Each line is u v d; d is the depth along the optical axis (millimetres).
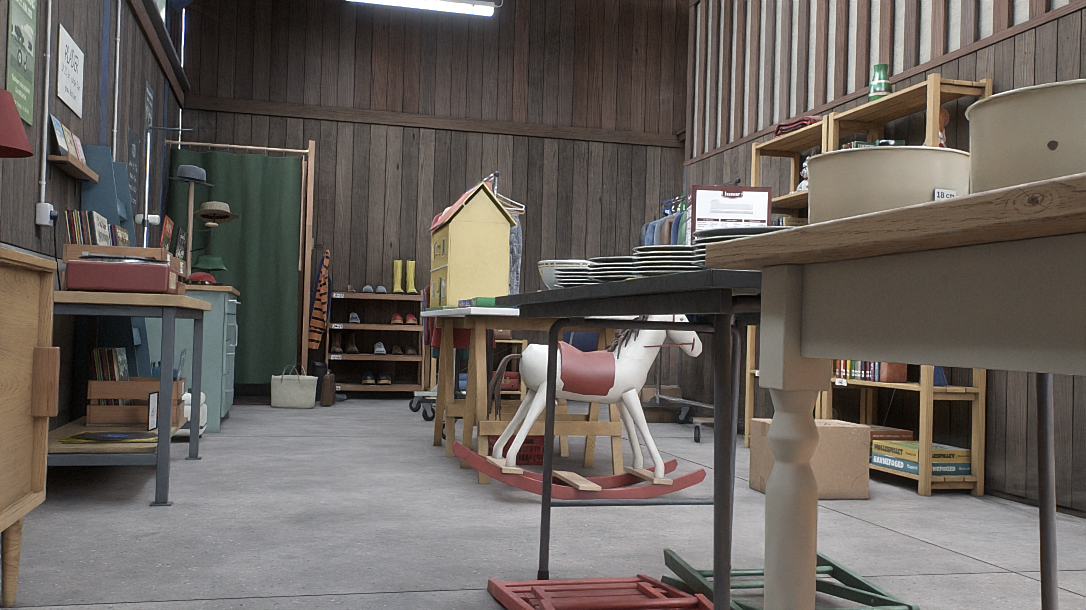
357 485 4136
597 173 9809
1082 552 3241
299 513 3490
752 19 6806
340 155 9208
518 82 9626
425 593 2487
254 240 7926
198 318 4627
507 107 9598
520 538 3175
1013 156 859
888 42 5239
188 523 3267
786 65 6311
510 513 3603
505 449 4884
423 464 4827
